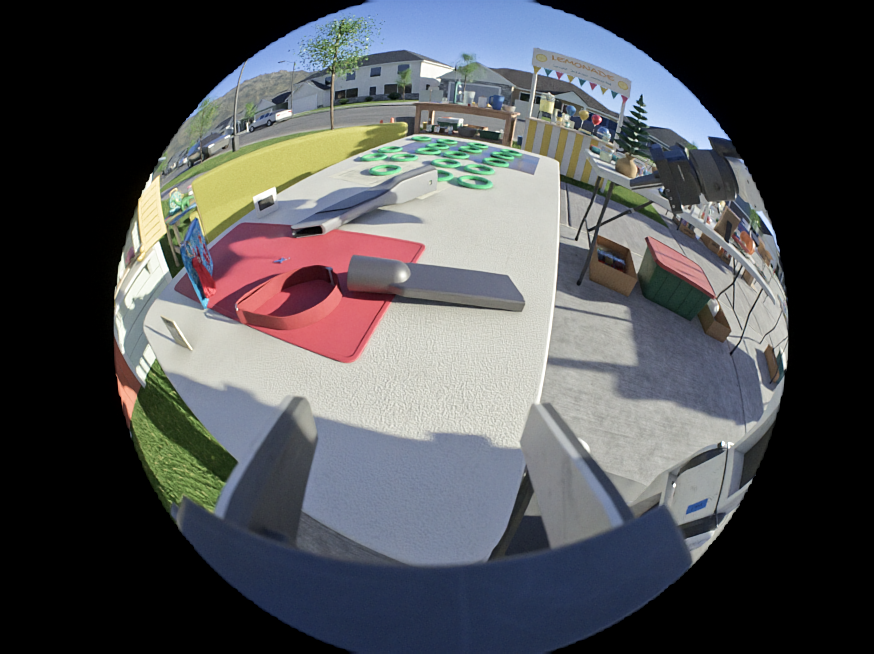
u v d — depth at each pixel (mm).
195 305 267
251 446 55
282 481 56
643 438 947
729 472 170
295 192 509
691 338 1403
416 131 3378
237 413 190
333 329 262
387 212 436
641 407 1052
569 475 64
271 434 62
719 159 165
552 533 65
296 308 276
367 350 252
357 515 157
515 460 195
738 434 877
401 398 224
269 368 226
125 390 512
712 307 1490
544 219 474
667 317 1511
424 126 4917
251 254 342
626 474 843
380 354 251
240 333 247
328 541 634
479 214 454
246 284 297
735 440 854
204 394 192
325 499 160
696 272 1422
